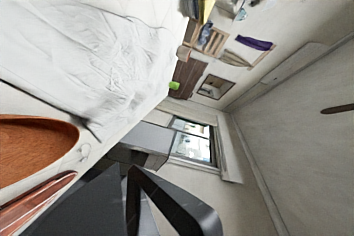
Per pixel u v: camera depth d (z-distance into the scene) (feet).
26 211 0.514
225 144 5.129
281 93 5.721
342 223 2.384
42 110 0.402
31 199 0.502
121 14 0.501
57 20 0.314
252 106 7.461
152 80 1.242
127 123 1.215
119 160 2.423
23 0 0.251
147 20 0.686
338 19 3.767
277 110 5.419
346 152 2.815
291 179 3.568
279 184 3.802
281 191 3.652
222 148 4.940
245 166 4.935
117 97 0.665
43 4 0.279
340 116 3.250
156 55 0.891
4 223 0.447
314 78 4.525
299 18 3.939
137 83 0.964
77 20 0.343
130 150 1.849
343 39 4.151
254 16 4.137
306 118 4.056
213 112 8.915
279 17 4.022
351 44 3.915
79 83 0.471
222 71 6.405
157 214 2.640
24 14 0.261
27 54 0.295
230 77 6.640
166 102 6.993
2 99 0.300
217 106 9.367
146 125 2.597
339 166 2.806
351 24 3.803
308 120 3.964
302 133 3.933
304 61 4.709
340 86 3.605
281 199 3.547
